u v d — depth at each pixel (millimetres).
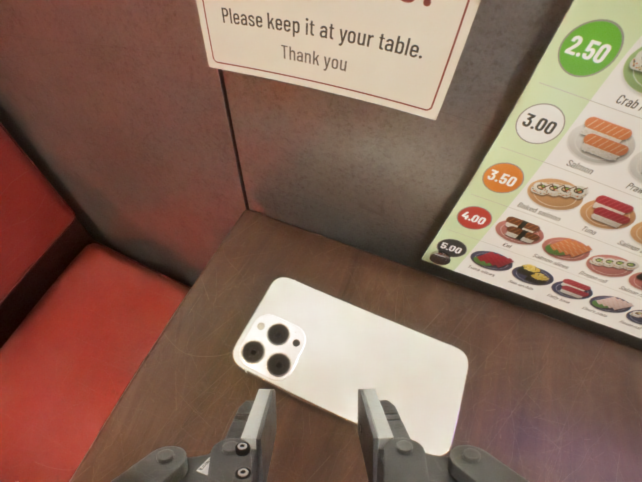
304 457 162
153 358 191
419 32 112
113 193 407
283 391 180
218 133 228
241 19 136
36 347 446
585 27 86
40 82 265
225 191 288
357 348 191
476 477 68
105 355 448
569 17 86
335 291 223
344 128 181
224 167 259
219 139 233
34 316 479
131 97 232
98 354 448
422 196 198
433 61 119
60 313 483
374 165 194
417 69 125
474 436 168
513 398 180
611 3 79
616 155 112
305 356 188
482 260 200
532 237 167
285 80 155
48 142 368
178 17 160
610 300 176
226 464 77
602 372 187
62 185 480
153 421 169
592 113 105
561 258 169
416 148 172
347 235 265
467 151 159
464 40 108
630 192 120
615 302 175
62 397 406
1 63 265
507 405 178
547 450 161
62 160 395
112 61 207
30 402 397
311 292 213
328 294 213
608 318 189
